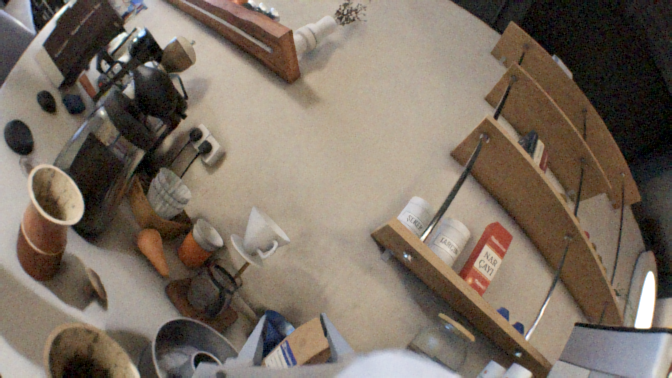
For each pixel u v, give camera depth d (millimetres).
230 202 679
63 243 113
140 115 307
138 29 987
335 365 95
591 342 209
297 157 731
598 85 781
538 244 642
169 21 1032
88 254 193
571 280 556
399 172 727
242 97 800
